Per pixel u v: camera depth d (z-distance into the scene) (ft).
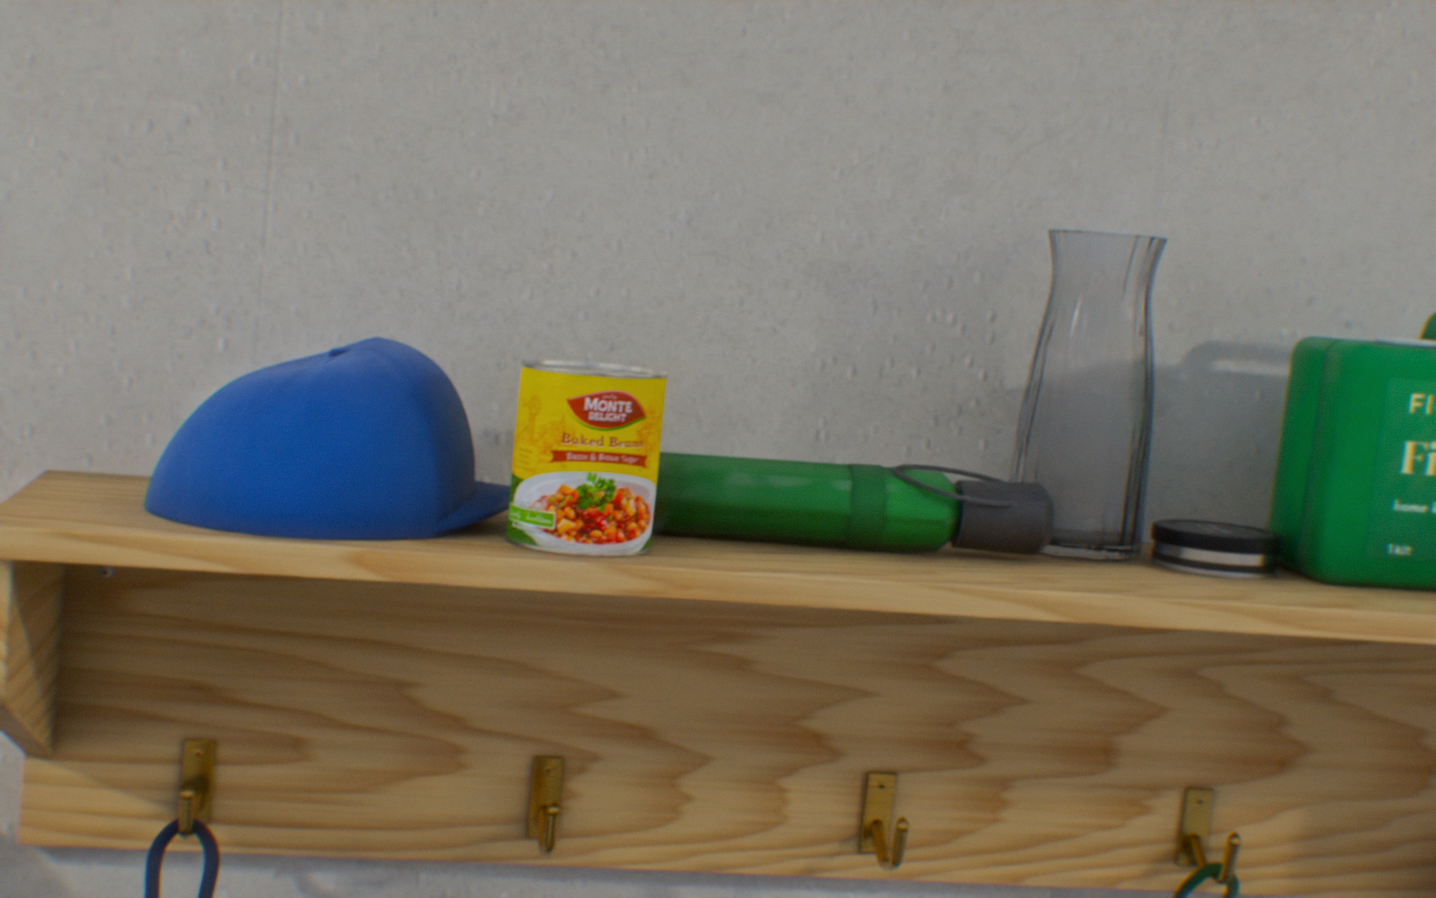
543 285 4.128
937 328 4.247
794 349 4.213
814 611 4.232
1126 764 4.368
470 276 4.106
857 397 4.244
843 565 3.686
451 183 4.077
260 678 4.099
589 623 4.173
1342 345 3.949
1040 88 4.208
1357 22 4.278
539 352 4.145
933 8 4.157
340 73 4.020
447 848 4.197
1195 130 4.263
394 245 4.078
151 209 4.007
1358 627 3.683
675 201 4.140
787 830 4.288
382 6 4.014
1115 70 4.224
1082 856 4.383
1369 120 4.310
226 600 4.069
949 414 4.275
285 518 3.462
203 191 4.016
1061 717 4.335
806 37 4.131
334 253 4.065
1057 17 4.193
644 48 4.092
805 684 4.251
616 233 4.133
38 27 3.935
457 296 4.108
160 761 4.095
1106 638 4.324
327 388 3.537
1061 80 4.212
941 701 4.295
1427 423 3.924
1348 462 3.914
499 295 4.119
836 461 4.257
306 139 4.029
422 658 4.137
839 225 4.191
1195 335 4.323
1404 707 4.436
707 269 4.167
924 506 3.829
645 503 3.594
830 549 3.867
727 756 4.249
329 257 4.065
